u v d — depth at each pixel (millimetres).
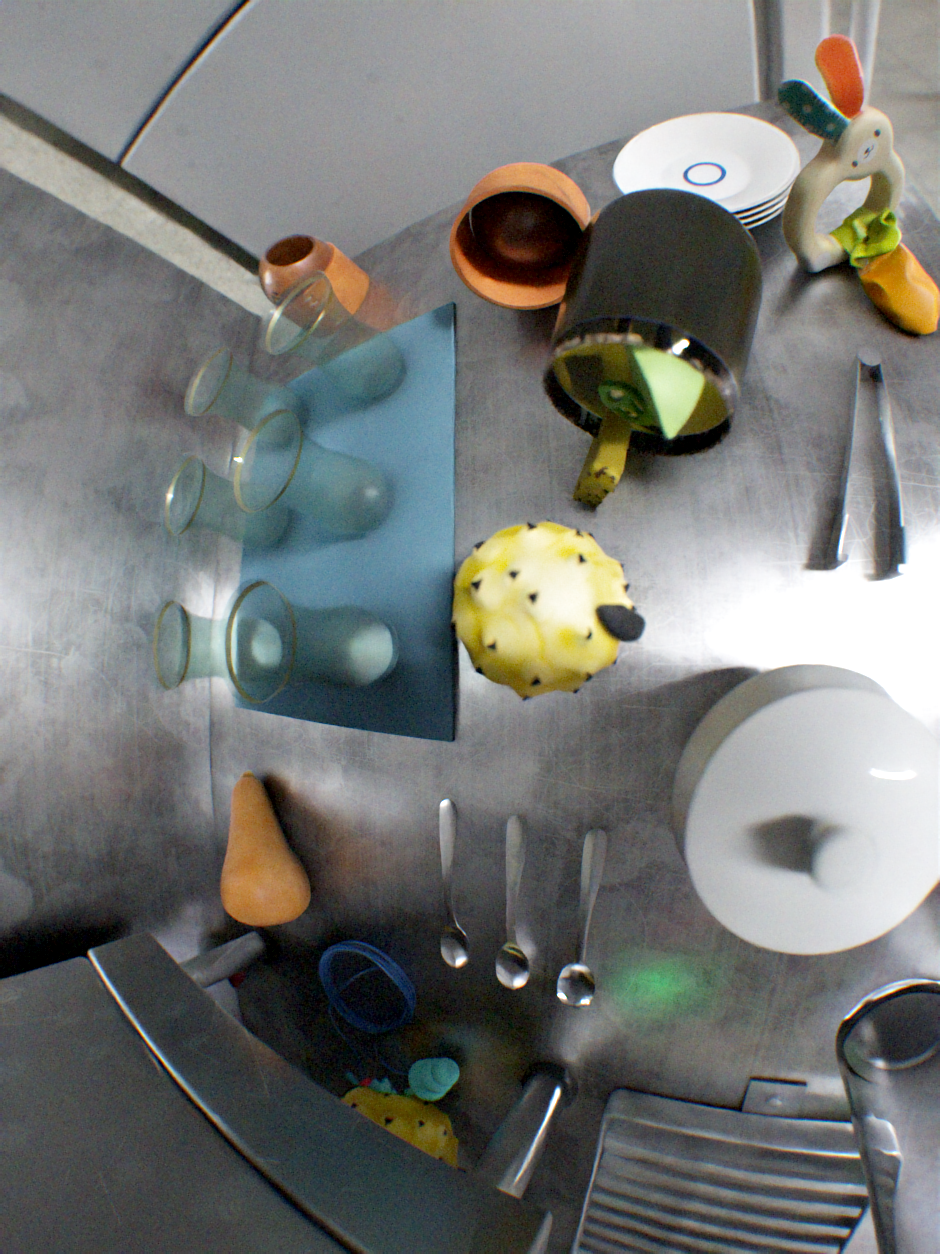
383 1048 234
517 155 292
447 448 265
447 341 278
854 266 137
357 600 287
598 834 191
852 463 142
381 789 263
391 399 297
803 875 90
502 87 226
